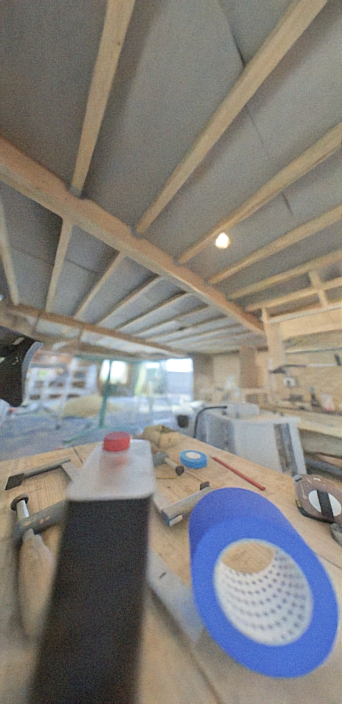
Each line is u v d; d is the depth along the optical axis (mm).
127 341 5262
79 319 4427
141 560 106
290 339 1904
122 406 4787
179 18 717
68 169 1278
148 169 1227
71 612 94
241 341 4787
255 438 787
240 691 122
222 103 912
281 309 2994
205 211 1473
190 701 117
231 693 121
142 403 5518
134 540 108
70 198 1343
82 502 112
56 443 2013
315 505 283
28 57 836
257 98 897
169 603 158
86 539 106
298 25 676
